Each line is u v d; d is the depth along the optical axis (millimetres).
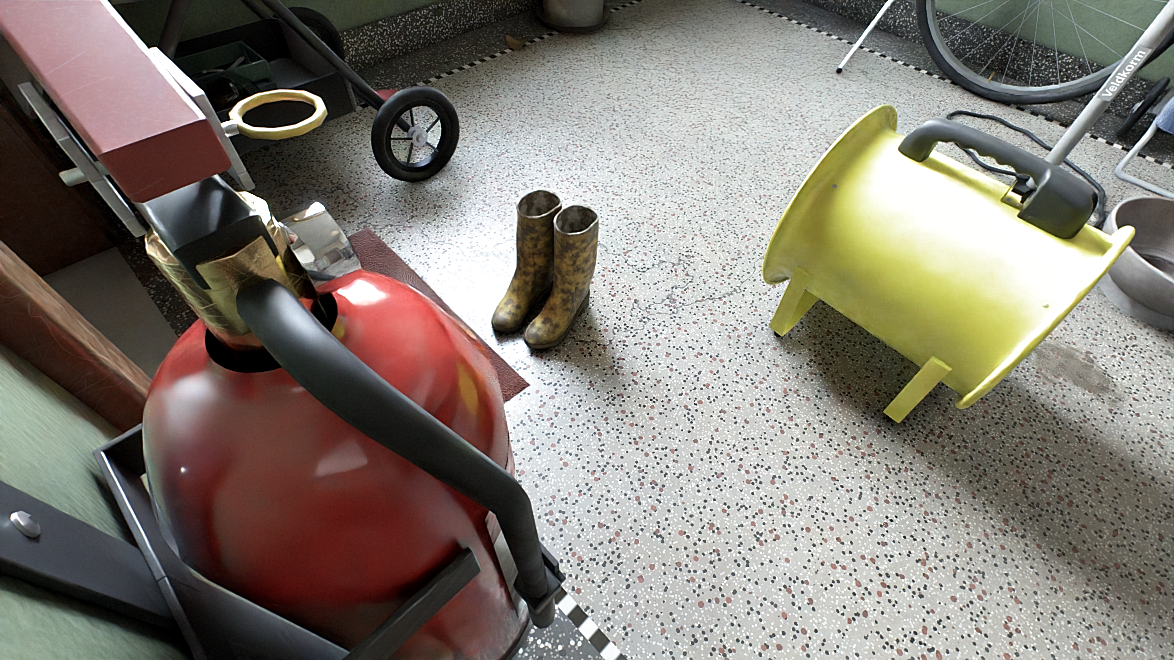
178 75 146
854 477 946
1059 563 869
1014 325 764
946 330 825
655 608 802
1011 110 1774
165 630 218
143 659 190
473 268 1221
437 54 1843
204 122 131
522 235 1018
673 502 904
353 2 1633
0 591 151
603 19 2064
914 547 874
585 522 877
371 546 204
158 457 190
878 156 883
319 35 1617
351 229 1283
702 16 2132
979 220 800
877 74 1891
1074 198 732
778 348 1116
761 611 806
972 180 842
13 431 219
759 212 1389
